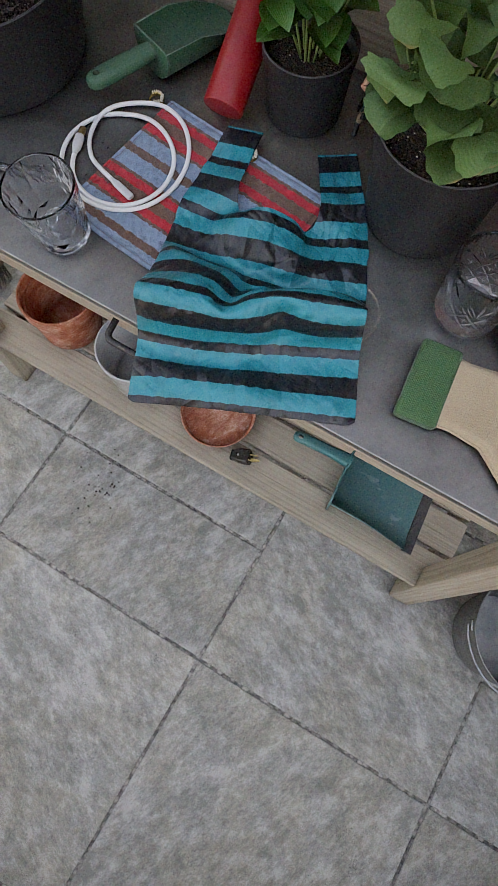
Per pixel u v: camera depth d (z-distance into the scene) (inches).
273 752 53.37
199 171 30.66
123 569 58.06
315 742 53.65
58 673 55.20
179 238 29.28
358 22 30.82
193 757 53.19
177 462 61.35
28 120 31.78
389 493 51.27
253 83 30.62
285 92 28.98
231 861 50.83
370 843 51.33
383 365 27.68
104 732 53.74
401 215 26.78
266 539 59.10
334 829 51.62
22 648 55.82
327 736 53.81
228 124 31.82
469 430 26.12
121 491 60.39
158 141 31.20
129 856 50.88
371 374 27.54
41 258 29.24
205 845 51.17
